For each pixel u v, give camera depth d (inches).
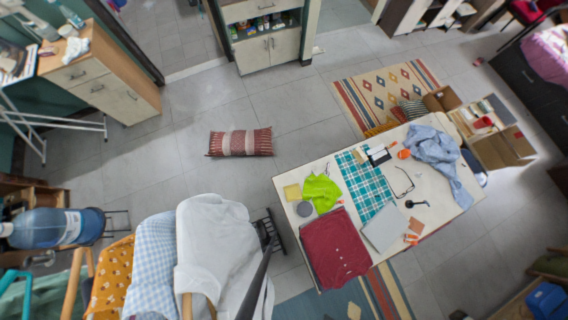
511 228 62.64
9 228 31.31
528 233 62.09
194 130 72.17
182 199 63.94
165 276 12.01
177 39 87.89
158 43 87.03
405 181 37.97
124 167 66.86
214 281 12.57
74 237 41.61
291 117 74.65
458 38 94.53
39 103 59.73
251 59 71.76
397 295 55.62
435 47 91.08
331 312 54.04
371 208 36.00
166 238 14.00
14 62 37.70
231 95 77.39
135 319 9.39
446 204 36.58
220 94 77.49
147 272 10.70
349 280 29.99
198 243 12.86
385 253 33.56
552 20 106.42
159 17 93.45
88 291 11.64
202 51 85.24
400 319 53.37
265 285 27.35
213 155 66.29
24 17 39.58
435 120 42.88
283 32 65.35
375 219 34.36
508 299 55.02
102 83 49.43
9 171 60.88
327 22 93.49
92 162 67.11
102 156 67.99
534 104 77.35
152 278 10.86
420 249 60.28
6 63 36.36
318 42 88.33
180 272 10.14
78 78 44.97
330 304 54.78
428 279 57.24
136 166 67.12
